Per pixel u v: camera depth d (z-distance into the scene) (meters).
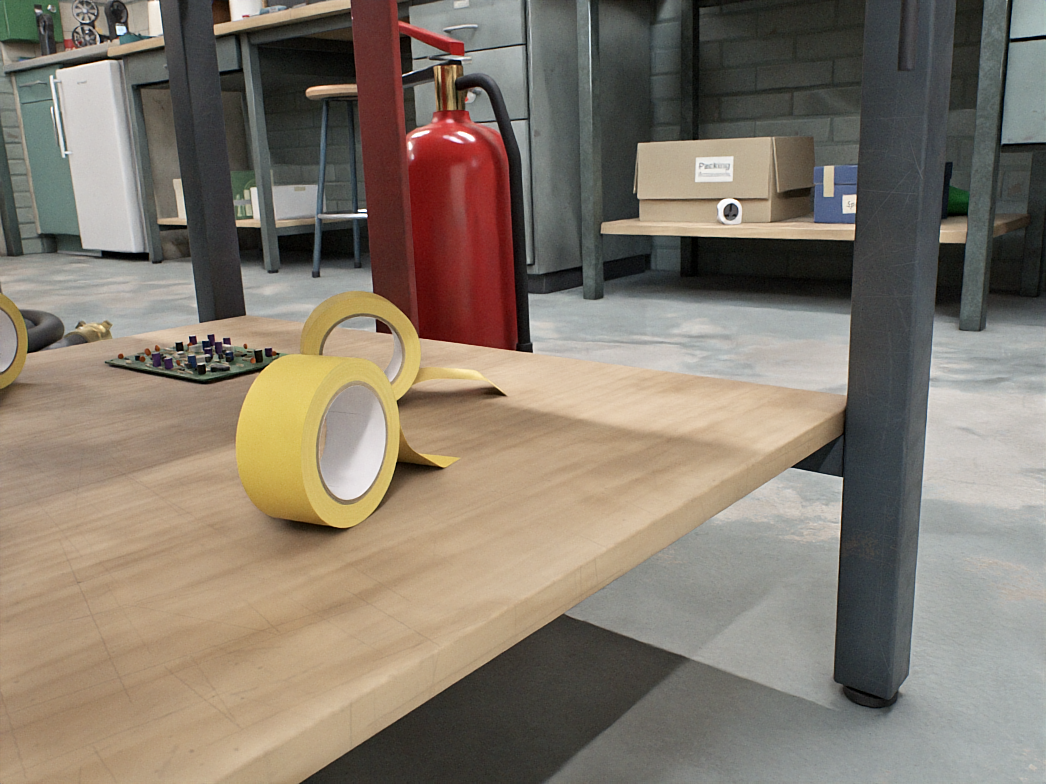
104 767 0.266
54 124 4.092
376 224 0.991
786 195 2.317
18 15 4.238
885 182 0.547
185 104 0.994
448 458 0.527
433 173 0.982
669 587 0.816
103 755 0.271
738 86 2.674
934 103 0.530
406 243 0.970
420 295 1.025
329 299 0.637
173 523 0.447
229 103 4.136
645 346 1.829
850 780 0.559
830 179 2.138
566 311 2.274
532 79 2.401
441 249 1.001
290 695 0.298
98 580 0.388
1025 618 0.740
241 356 0.812
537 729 0.621
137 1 4.566
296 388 0.405
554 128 2.495
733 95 2.695
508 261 1.033
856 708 0.631
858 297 0.572
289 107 3.991
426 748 0.606
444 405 0.642
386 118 0.948
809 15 2.504
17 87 4.339
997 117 1.744
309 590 0.371
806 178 2.373
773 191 2.244
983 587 0.793
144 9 4.526
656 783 0.564
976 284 1.829
